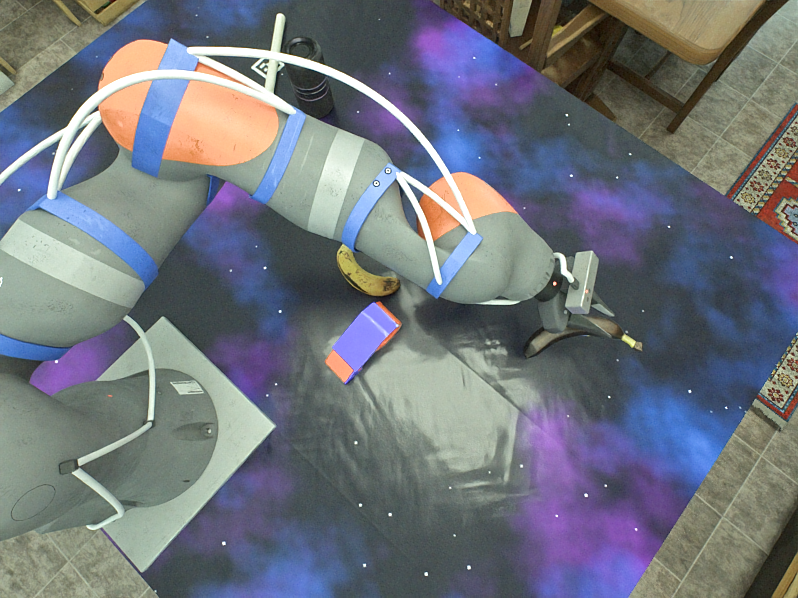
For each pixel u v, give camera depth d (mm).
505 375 826
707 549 1398
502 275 530
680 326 849
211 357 838
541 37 1028
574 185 934
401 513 762
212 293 873
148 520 749
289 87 1006
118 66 418
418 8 1067
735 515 1424
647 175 939
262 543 751
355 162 502
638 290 870
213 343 846
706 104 1854
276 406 813
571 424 801
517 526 756
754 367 827
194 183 530
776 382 1533
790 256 887
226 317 860
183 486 744
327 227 530
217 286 877
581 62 1383
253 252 896
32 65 1930
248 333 851
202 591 732
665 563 1388
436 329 851
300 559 744
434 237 554
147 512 752
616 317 855
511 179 938
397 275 881
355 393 818
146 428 599
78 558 1401
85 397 581
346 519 760
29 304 417
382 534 754
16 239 422
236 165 465
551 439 794
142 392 673
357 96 998
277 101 459
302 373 829
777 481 1451
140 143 447
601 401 812
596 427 799
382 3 1072
